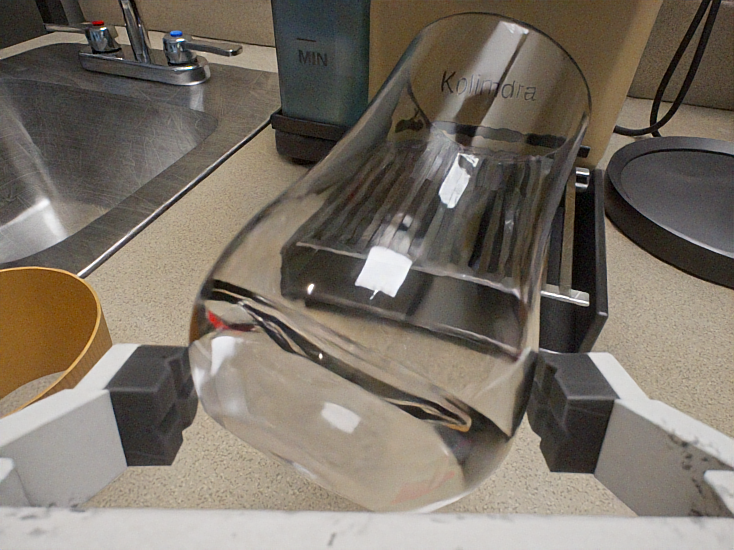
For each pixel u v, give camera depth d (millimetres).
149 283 292
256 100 495
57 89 524
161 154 529
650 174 374
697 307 287
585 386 86
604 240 259
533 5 276
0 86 532
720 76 495
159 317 271
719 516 63
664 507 78
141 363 90
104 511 51
